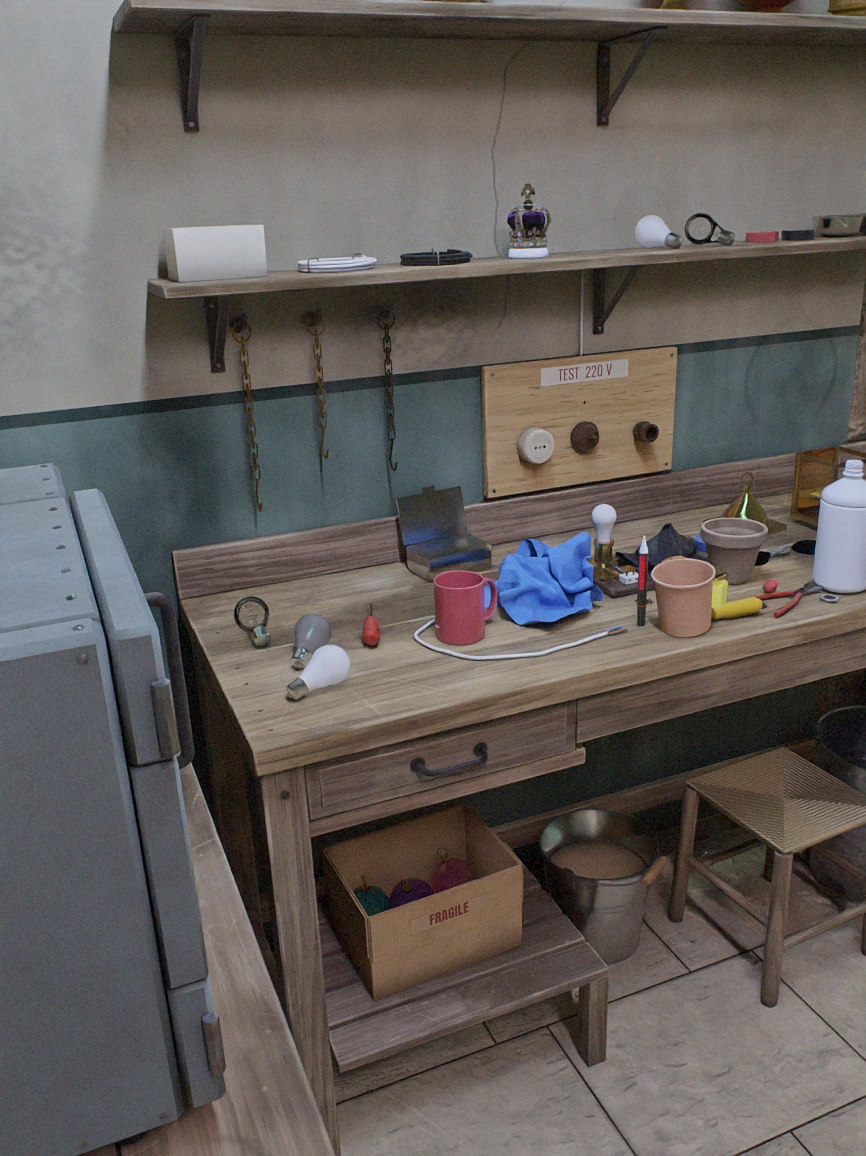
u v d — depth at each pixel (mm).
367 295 1780
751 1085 1799
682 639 1567
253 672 1515
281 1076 812
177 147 1585
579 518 2084
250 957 941
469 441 1950
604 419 2026
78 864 640
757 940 2143
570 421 1997
